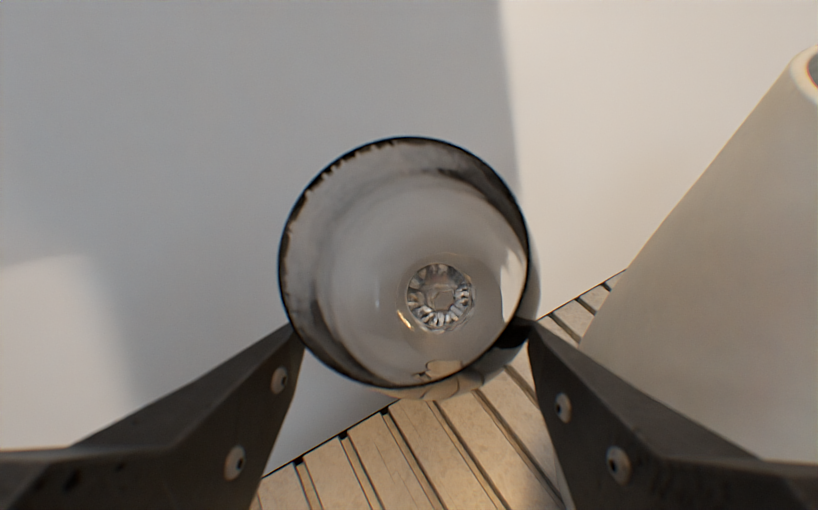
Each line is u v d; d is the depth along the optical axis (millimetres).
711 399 170
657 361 194
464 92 267
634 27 315
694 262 178
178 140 197
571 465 97
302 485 386
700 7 343
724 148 188
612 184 427
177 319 250
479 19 244
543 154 343
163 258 225
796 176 140
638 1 303
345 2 201
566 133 343
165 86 182
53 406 239
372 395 412
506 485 378
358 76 225
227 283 254
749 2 375
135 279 223
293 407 356
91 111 174
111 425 73
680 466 63
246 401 90
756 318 152
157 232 215
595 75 322
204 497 78
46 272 199
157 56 175
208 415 77
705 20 356
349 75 222
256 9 184
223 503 84
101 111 176
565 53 294
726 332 162
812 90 141
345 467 395
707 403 172
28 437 242
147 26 168
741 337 157
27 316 205
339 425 411
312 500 386
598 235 473
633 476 74
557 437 103
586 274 514
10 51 152
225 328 272
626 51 326
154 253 221
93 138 179
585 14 283
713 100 439
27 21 150
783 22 425
